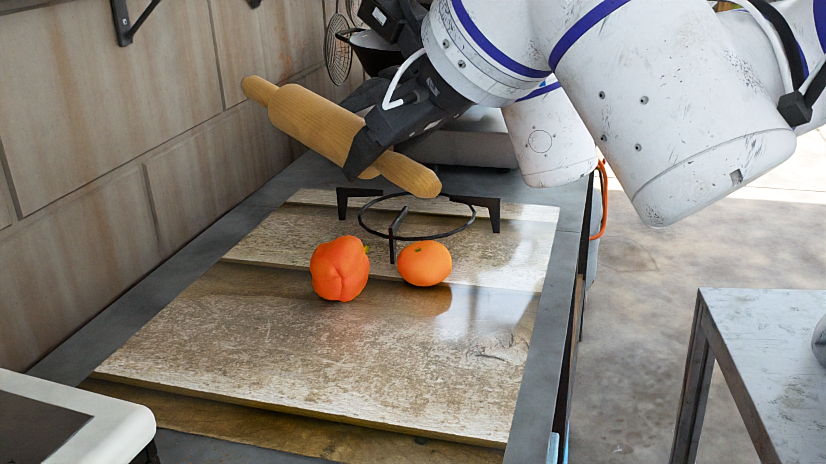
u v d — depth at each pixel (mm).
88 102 851
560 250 970
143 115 957
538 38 433
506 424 644
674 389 1916
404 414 663
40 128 779
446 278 905
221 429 651
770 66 397
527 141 849
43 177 790
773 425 891
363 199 1164
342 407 676
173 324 825
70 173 832
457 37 465
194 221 1101
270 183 1256
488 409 665
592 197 1947
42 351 810
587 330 2203
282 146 1381
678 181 374
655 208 392
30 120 764
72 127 828
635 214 3009
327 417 663
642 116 382
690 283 2447
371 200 1159
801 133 462
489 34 450
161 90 991
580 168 849
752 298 1182
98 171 879
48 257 809
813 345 1033
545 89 818
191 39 1051
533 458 605
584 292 2076
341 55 1648
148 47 954
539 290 868
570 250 969
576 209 1098
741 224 2876
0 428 495
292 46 1385
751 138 362
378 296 869
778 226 2845
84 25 831
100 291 901
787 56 404
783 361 1015
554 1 406
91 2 838
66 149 822
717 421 1788
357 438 635
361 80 1783
